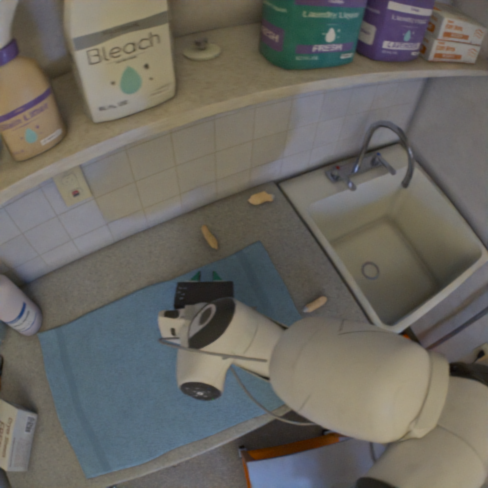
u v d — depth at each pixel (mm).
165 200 926
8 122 312
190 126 759
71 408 705
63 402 708
